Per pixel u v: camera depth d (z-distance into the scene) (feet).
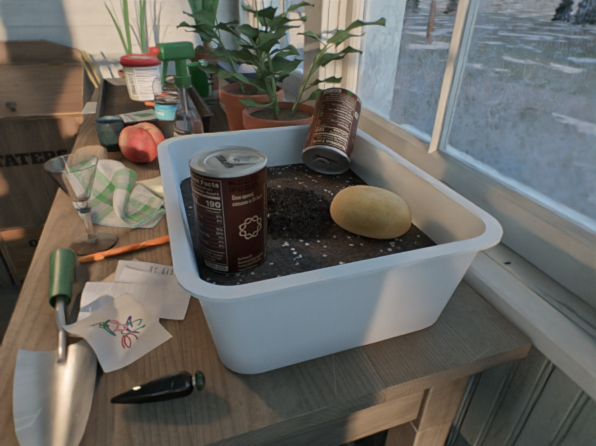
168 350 1.400
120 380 1.291
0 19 4.831
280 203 1.720
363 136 2.076
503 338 1.480
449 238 1.502
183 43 2.502
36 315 1.532
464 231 1.430
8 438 1.120
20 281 5.333
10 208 4.835
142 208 2.216
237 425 1.167
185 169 2.037
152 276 1.712
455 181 2.155
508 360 1.472
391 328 1.410
